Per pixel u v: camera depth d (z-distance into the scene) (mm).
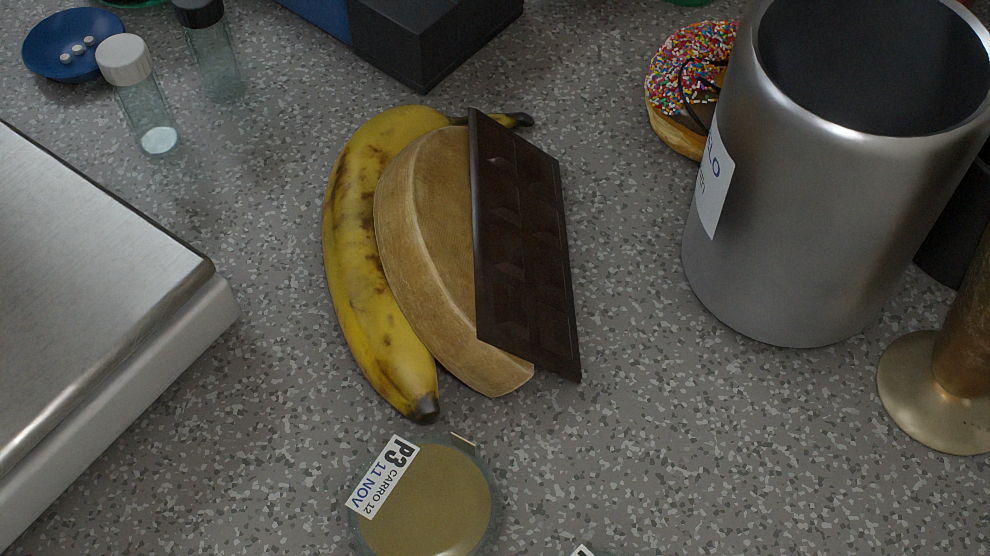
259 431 415
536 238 447
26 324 382
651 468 404
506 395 424
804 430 413
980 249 342
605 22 560
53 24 551
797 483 399
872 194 336
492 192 435
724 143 372
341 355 436
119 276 395
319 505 396
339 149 506
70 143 511
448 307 390
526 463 406
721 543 385
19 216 413
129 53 452
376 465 389
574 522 391
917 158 320
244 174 497
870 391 423
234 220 480
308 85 533
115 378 386
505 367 401
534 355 406
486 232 420
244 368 433
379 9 499
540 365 410
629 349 436
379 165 451
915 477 400
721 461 405
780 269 385
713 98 473
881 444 409
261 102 526
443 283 390
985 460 404
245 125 517
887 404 417
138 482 402
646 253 466
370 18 508
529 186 463
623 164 498
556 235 453
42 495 378
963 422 409
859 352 434
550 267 437
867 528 388
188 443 412
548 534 388
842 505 394
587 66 539
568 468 404
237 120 519
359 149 458
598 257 465
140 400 403
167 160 503
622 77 534
